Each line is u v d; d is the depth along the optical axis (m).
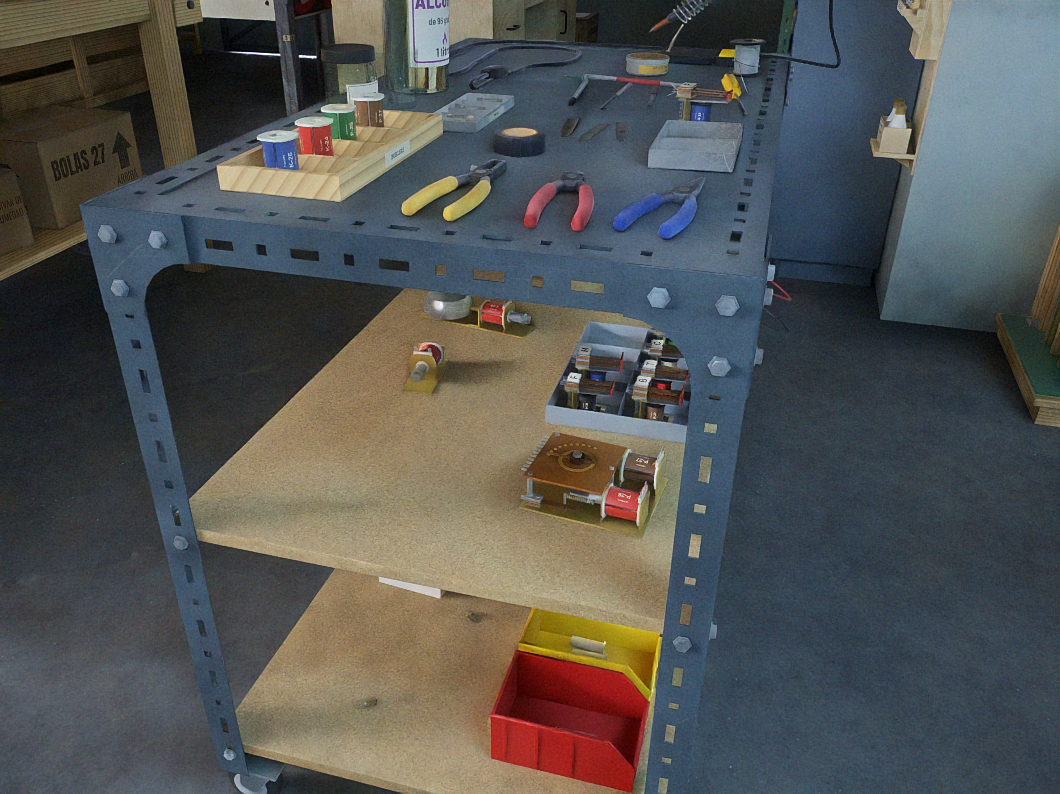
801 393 2.108
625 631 1.175
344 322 2.425
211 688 1.010
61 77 4.500
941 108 2.187
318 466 0.991
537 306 1.376
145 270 0.747
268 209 0.729
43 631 1.413
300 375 2.160
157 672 1.342
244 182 0.770
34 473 1.791
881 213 2.564
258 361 2.221
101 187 2.367
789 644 1.406
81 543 1.603
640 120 1.033
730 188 0.794
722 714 1.285
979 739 1.252
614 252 0.651
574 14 4.449
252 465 0.992
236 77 5.484
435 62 1.126
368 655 1.176
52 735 1.241
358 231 0.685
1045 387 2.001
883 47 2.361
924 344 2.344
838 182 2.555
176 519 0.906
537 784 1.010
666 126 0.948
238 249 0.717
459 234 0.682
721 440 0.680
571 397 1.124
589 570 0.845
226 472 0.979
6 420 1.966
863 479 1.802
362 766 1.028
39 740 1.234
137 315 0.773
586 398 1.072
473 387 1.152
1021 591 1.518
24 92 4.293
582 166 0.860
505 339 1.275
